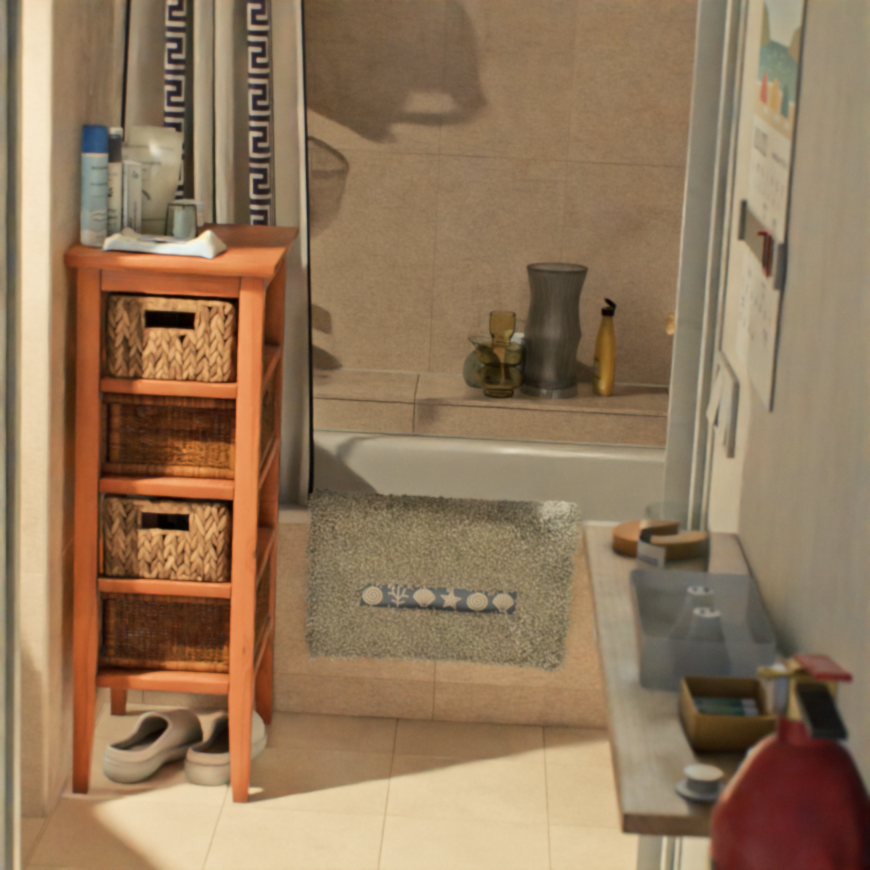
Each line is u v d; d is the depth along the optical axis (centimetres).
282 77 432.1
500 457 503.1
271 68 429.8
